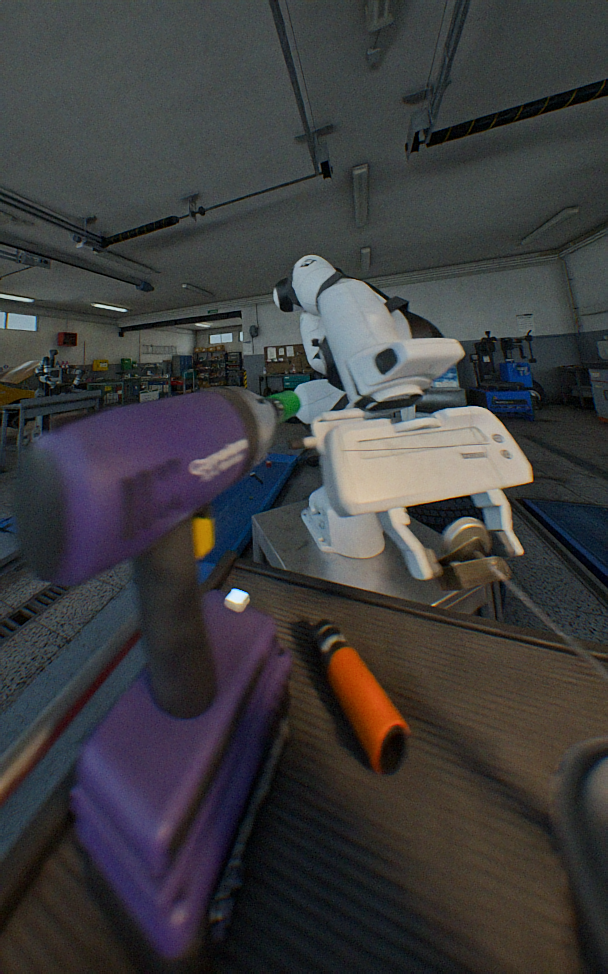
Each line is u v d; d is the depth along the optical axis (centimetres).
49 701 90.6
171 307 925.3
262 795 15.1
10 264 487.1
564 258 546.1
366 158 274.3
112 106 204.2
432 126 203.6
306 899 12.3
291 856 13.7
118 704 14.7
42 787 70.9
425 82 198.1
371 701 18.1
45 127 217.9
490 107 220.9
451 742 17.7
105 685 94.6
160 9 148.8
